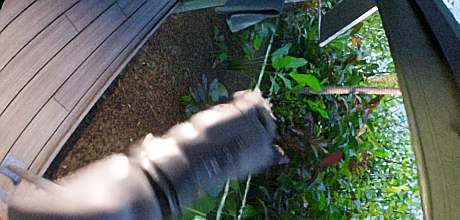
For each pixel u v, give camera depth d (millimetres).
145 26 1798
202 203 2065
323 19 3912
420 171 656
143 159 153
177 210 158
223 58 3348
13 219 89
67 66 1225
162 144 169
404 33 1097
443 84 838
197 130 186
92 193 118
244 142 201
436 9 1097
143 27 1774
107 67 1498
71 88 1258
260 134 212
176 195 151
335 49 5765
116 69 1549
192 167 169
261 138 213
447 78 850
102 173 132
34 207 91
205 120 192
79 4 1252
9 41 906
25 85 1021
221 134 193
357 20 3050
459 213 544
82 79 1322
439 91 824
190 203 164
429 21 1047
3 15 842
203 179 188
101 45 1431
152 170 148
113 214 114
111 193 124
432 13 1083
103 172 133
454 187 596
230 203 2559
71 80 1255
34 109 1063
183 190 154
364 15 2962
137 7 1695
